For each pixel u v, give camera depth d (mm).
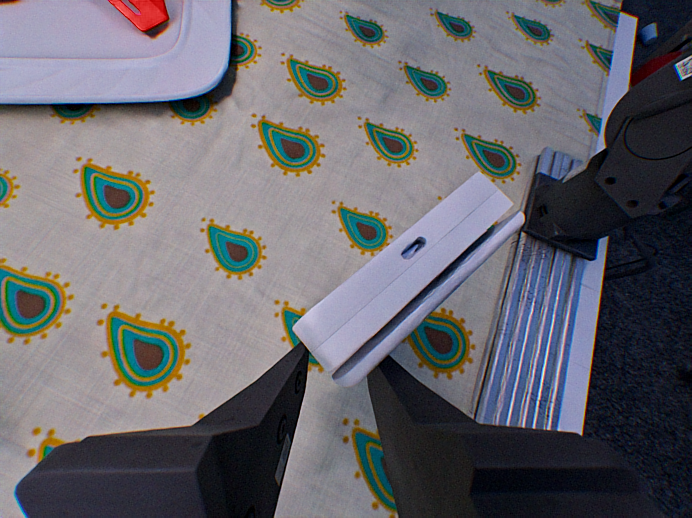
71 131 256
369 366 66
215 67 262
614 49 368
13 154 245
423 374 225
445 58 329
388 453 87
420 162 283
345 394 215
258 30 314
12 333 206
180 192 250
